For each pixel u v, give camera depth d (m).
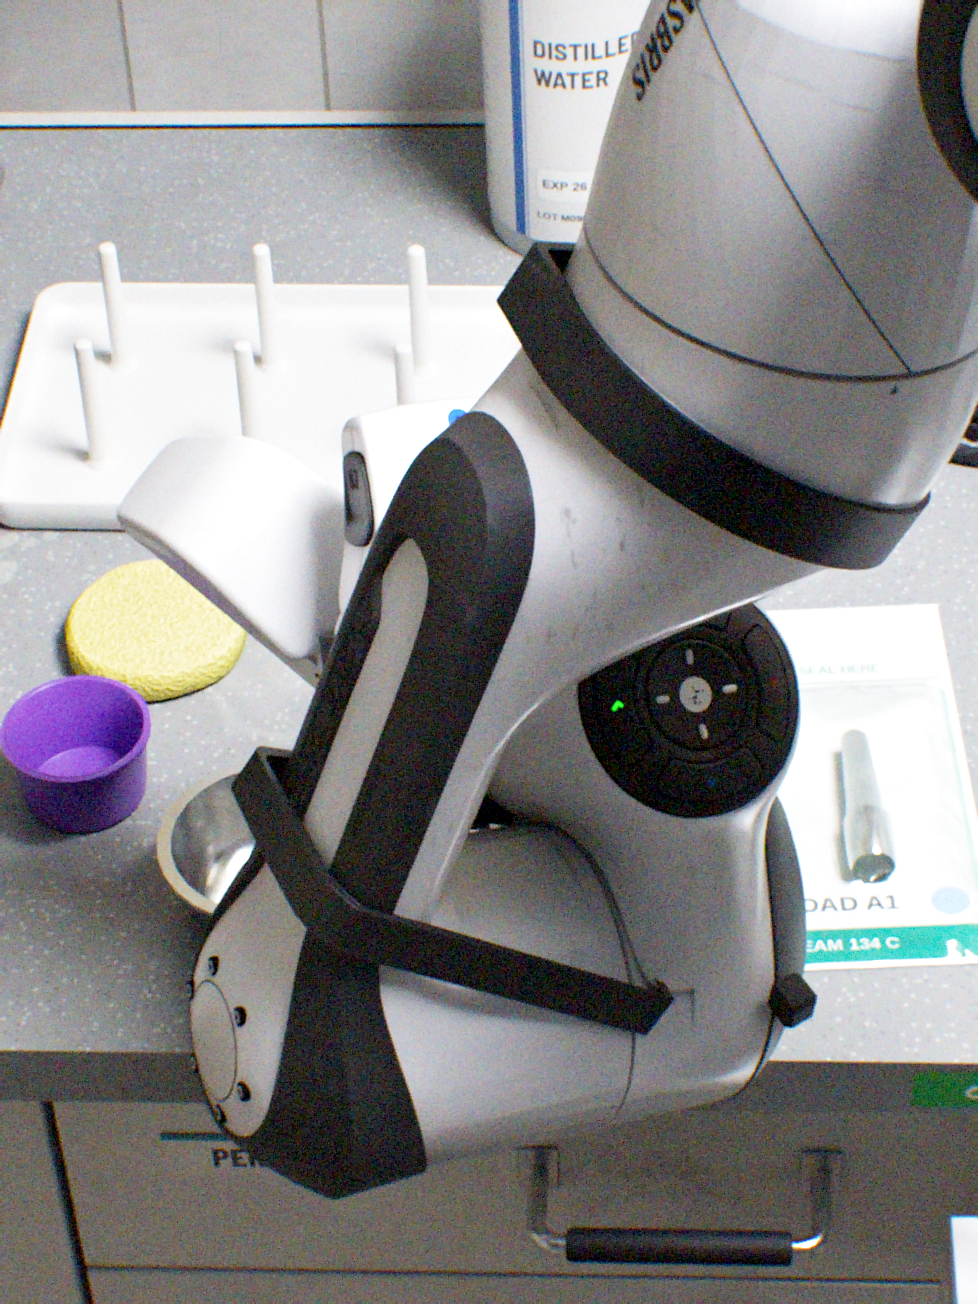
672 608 0.823
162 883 1.258
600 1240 1.247
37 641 1.363
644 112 0.771
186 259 1.557
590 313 0.805
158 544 1.070
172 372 1.487
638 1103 0.952
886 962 1.213
